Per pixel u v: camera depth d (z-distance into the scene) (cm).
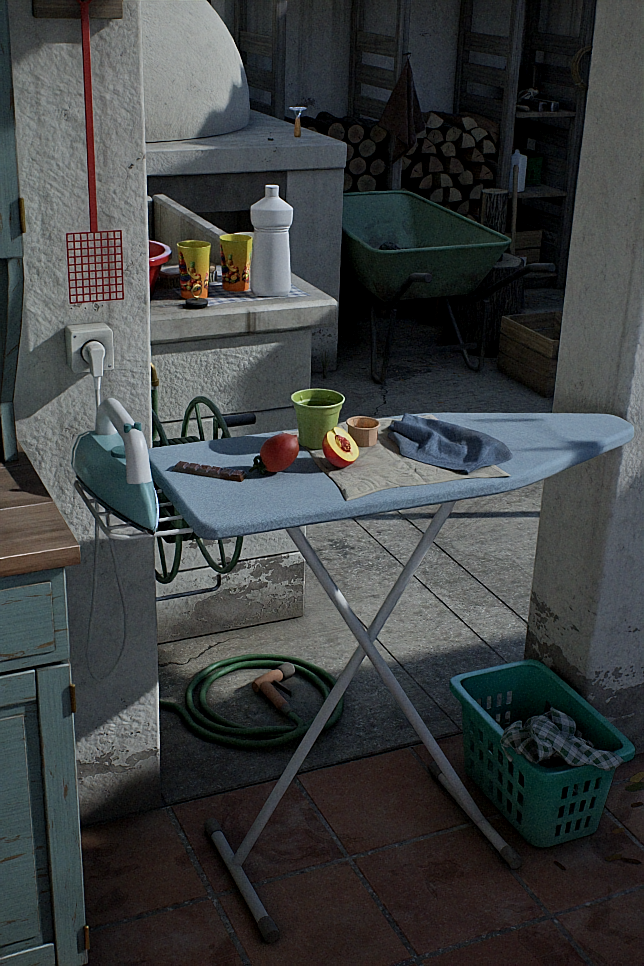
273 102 563.7
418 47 640.0
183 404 295.9
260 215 291.0
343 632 327.9
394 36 632.4
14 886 194.8
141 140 205.6
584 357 250.9
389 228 563.2
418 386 512.5
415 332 583.8
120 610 238.1
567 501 263.4
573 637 268.5
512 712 277.3
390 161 600.1
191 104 477.6
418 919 232.2
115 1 193.6
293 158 481.4
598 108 235.9
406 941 227.4
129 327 217.1
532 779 244.2
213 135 491.3
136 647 242.8
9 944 199.3
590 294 246.1
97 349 208.0
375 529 386.2
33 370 212.9
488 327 547.1
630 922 233.3
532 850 251.0
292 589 329.6
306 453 214.6
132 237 211.1
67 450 221.0
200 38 483.7
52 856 195.3
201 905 233.8
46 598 177.3
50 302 209.7
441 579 357.2
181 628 319.8
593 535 256.5
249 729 281.3
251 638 323.6
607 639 263.9
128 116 203.2
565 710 266.0
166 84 468.8
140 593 238.6
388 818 258.8
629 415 242.5
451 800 265.3
